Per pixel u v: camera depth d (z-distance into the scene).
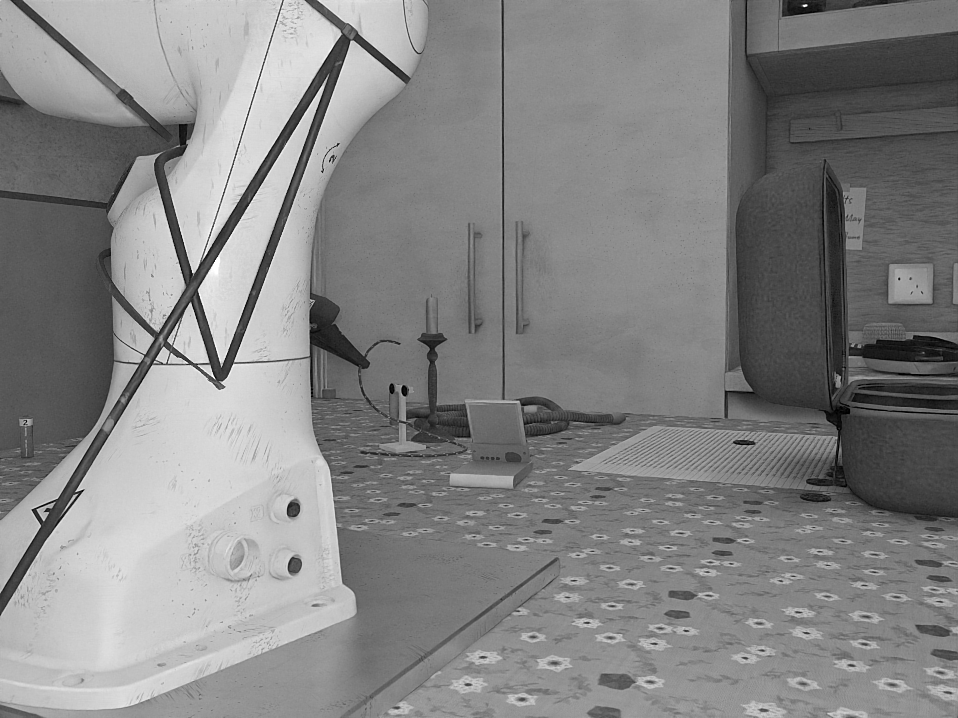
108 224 1.955
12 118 1.733
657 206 1.529
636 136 1.537
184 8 0.461
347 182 1.774
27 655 0.413
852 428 0.787
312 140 0.455
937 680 0.442
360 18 0.454
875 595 0.568
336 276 1.796
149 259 0.474
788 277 0.783
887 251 1.884
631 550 0.671
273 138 0.470
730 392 1.497
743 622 0.522
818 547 0.677
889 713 0.408
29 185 1.771
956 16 1.491
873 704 0.417
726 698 0.423
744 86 1.635
